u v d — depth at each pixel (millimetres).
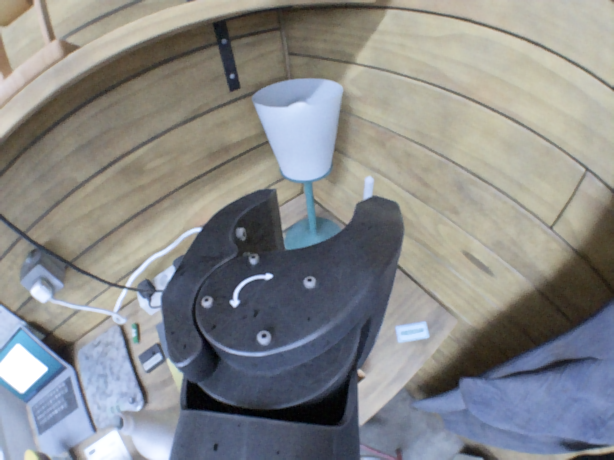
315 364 68
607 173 110
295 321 67
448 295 437
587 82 90
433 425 793
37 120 209
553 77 122
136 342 448
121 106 304
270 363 63
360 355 113
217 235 104
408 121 320
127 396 357
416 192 384
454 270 394
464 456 595
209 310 72
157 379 402
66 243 346
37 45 141
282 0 164
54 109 223
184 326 67
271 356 60
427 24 202
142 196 421
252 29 356
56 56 90
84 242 375
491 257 309
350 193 547
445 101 253
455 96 238
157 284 508
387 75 299
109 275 452
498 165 237
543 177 189
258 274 83
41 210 281
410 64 259
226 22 321
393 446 768
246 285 80
